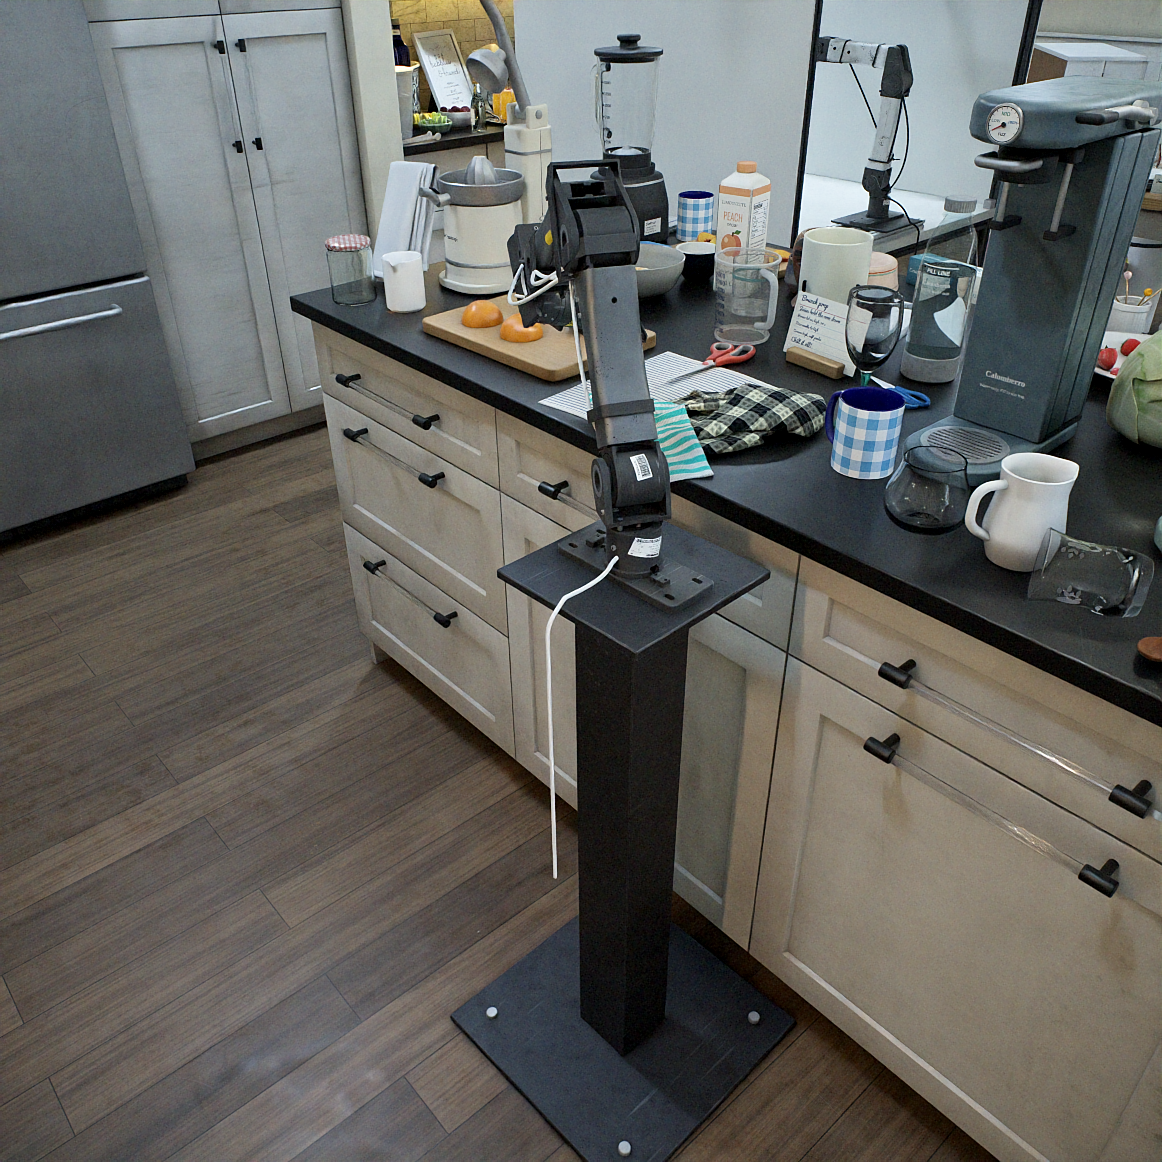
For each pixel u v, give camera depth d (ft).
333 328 6.233
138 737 7.457
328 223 11.032
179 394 10.677
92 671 8.136
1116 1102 3.882
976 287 6.186
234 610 8.851
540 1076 5.162
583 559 3.875
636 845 4.423
